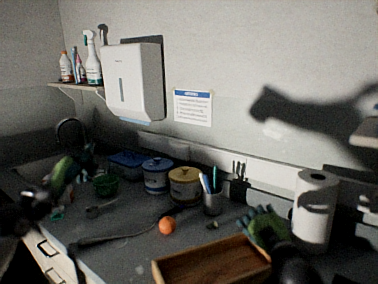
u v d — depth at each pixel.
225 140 1.043
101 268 0.728
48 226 0.918
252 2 0.837
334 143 0.787
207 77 1.021
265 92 0.885
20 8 1.438
